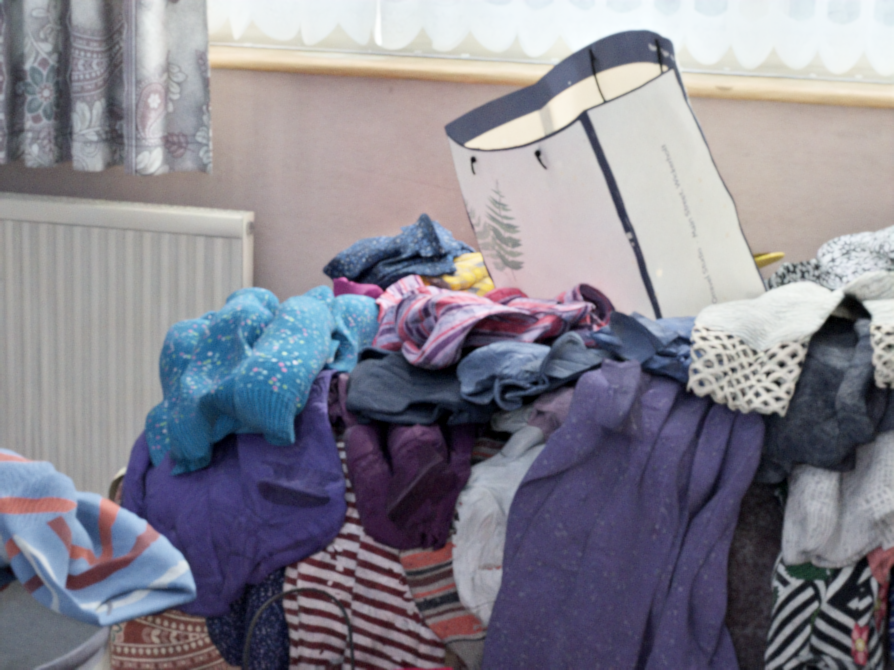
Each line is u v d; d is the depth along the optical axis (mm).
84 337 3520
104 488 3573
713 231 2559
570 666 2258
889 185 3195
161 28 3325
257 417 2315
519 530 2237
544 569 2241
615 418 2182
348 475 2311
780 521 2281
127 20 3301
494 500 2241
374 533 2280
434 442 2269
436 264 2907
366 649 2326
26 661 1989
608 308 2546
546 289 2688
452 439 2312
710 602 2209
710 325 2288
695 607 2215
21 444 3598
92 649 1753
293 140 3440
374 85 3382
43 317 3527
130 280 3468
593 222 2538
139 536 1911
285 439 2323
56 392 3557
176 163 3403
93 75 3347
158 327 3479
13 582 1982
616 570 2220
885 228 2919
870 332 2251
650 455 2197
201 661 2441
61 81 3429
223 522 2344
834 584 2172
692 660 2219
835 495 2207
